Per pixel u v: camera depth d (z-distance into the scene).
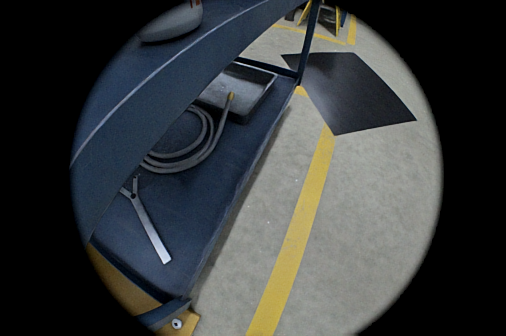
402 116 0.783
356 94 0.838
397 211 0.559
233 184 0.444
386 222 0.541
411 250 0.494
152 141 0.105
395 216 0.550
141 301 0.405
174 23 0.147
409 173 0.632
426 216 0.548
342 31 1.262
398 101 0.839
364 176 0.620
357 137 0.706
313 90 0.834
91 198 0.076
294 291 0.451
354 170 0.631
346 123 0.737
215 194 0.430
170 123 0.114
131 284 0.424
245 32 0.151
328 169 0.631
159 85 0.092
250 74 0.630
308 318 0.418
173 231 0.386
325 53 1.027
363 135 0.712
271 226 0.533
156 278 0.338
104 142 0.074
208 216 0.405
